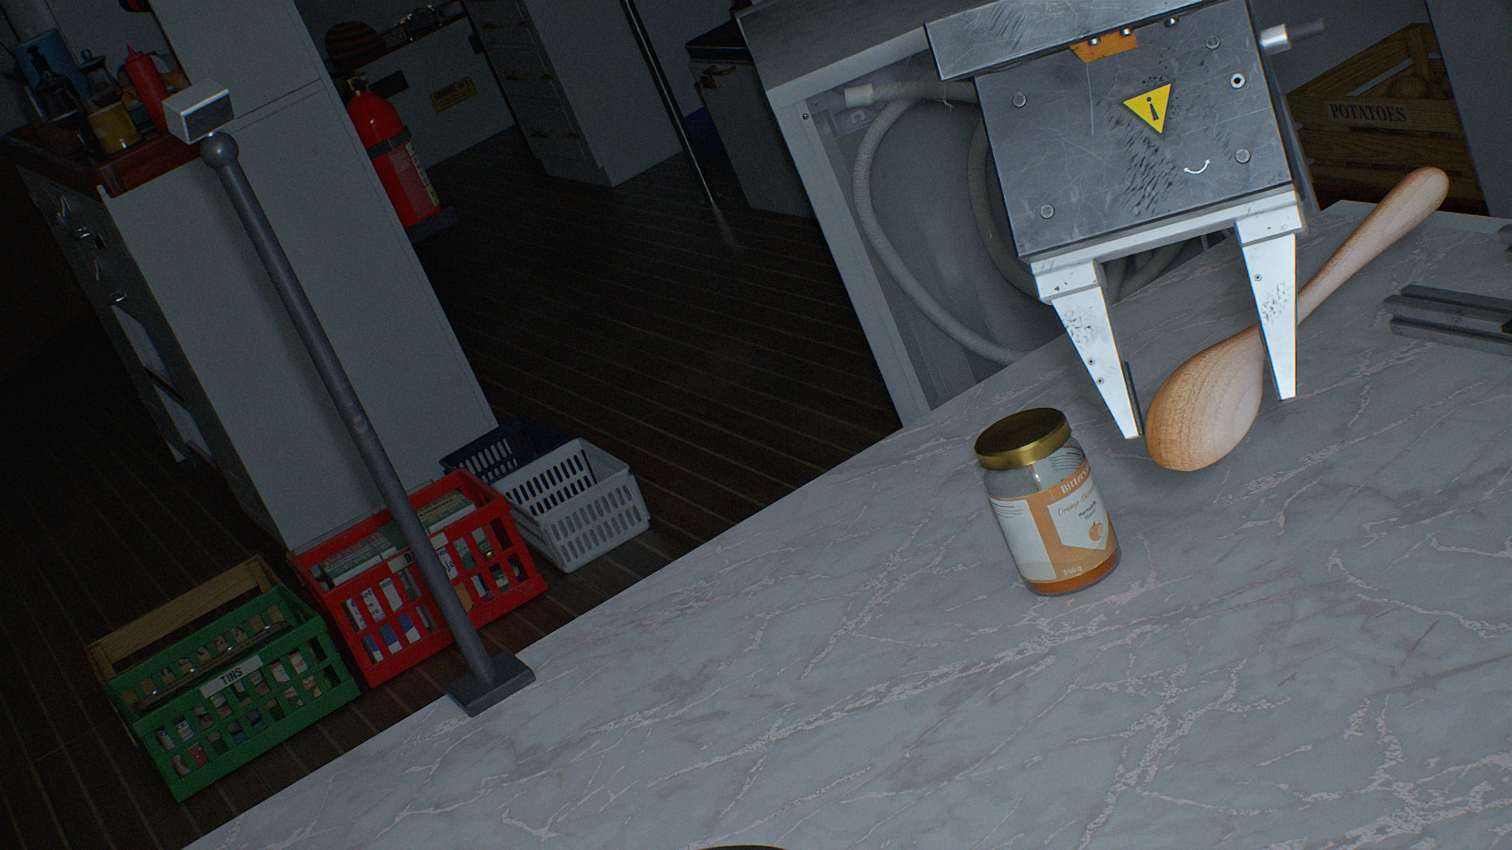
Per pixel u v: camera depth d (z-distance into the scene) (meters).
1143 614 1.473
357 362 4.497
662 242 5.857
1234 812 1.232
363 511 4.553
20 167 5.401
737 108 5.559
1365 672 1.307
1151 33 0.915
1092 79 0.922
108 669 4.238
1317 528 1.486
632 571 3.912
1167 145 0.911
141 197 4.265
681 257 5.651
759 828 1.417
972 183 2.824
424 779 1.674
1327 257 1.908
